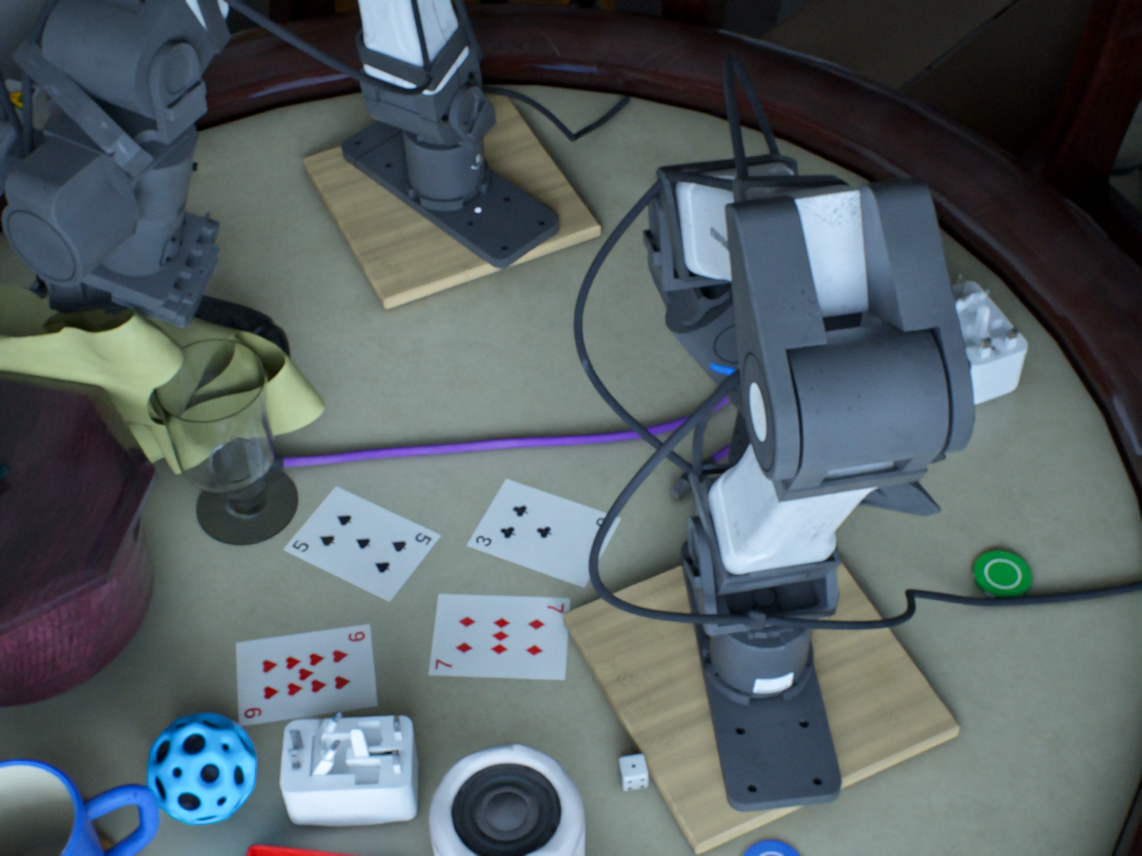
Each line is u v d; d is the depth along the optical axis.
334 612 1.155
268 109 1.503
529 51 1.502
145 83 0.954
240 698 1.113
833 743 1.069
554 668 1.123
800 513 0.871
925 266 0.763
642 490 1.217
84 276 0.984
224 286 1.360
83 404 1.096
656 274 1.092
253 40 1.506
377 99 1.296
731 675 1.068
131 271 1.078
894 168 1.400
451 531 1.197
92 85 0.964
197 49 0.985
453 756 1.082
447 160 1.345
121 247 1.060
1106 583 1.157
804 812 1.052
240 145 1.471
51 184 0.950
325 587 1.169
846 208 0.793
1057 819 1.045
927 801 1.055
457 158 1.346
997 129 2.287
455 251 1.363
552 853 0.923
